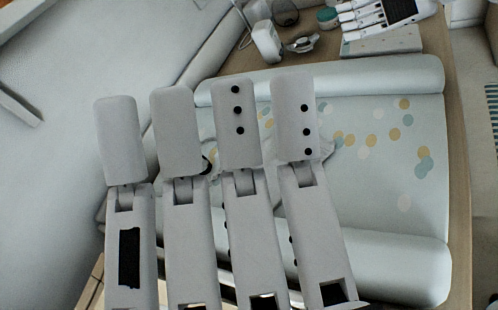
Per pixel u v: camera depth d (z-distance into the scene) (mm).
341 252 78
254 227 82
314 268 76
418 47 542
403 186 406
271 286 74
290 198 88
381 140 471
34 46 466
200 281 74
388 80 503
